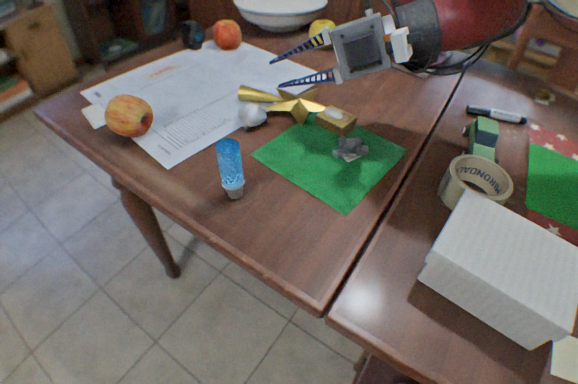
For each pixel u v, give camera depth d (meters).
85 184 1.494
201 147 0.533
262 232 0.414
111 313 1.055
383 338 0.321
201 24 2.620
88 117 0.593
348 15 1.217
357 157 0.520
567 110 0.675
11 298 1.056
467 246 0.322
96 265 1.186
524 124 0.619
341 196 0.461
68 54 2.040
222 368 0.950
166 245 1.029
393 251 0.398
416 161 0.527
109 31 2.487
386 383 0.550
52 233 1.281
